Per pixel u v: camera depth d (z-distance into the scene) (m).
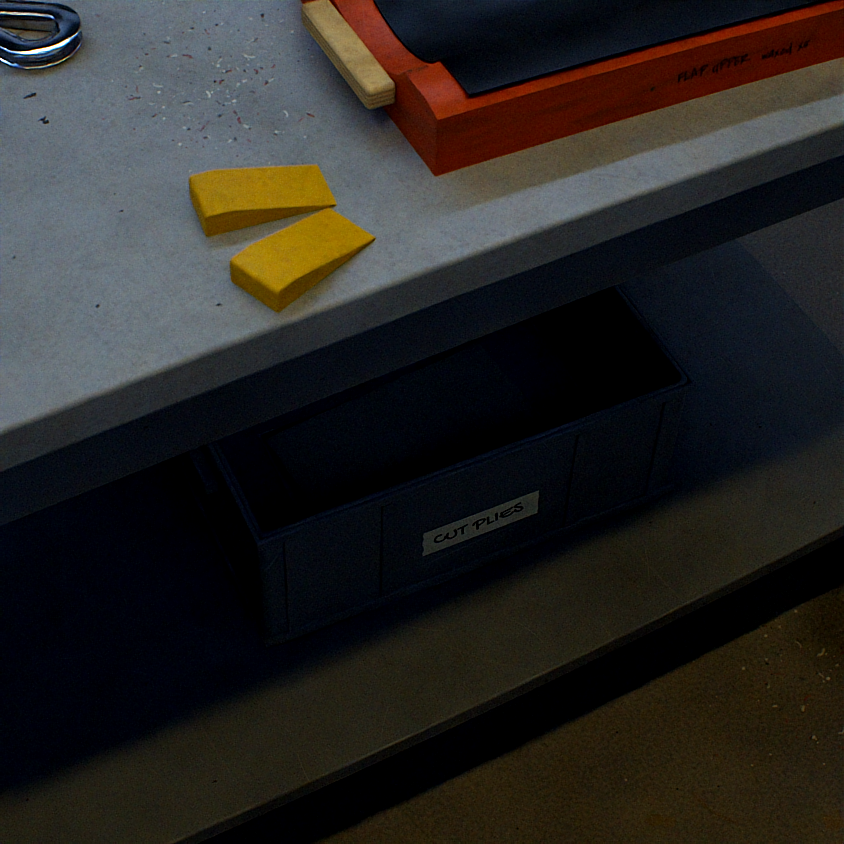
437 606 1.802
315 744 1.683
